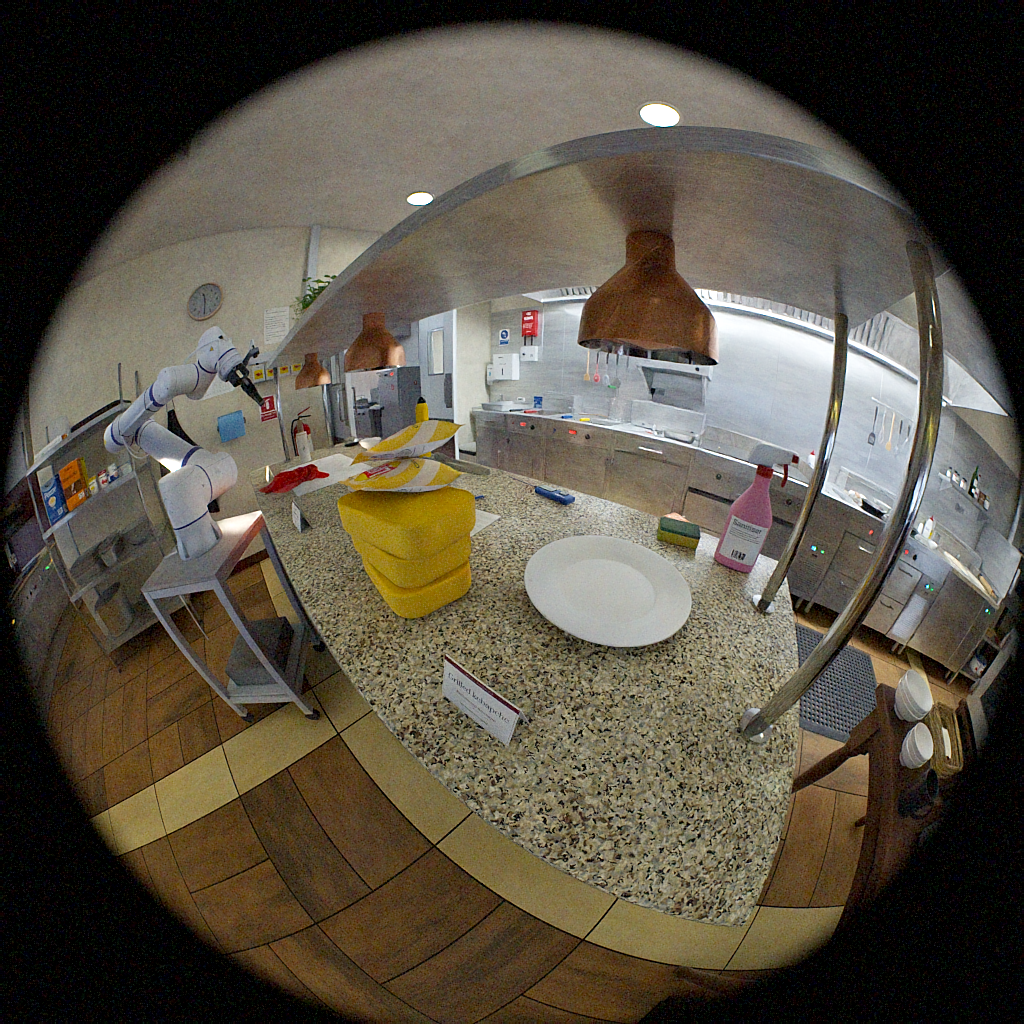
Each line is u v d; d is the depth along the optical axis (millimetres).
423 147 577
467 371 3052
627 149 71
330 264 1417
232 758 626
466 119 391
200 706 757
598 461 2148
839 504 1070
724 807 153
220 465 697
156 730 479
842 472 1326
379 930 241
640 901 93
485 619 399
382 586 375
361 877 418
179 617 1189
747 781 169
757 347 1524
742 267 188
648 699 283
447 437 378
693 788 182
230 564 631
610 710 276
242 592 1564
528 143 615
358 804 672
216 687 671
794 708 224
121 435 343
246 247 795
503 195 152
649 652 344
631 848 142
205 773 488
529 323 2657
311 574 460
